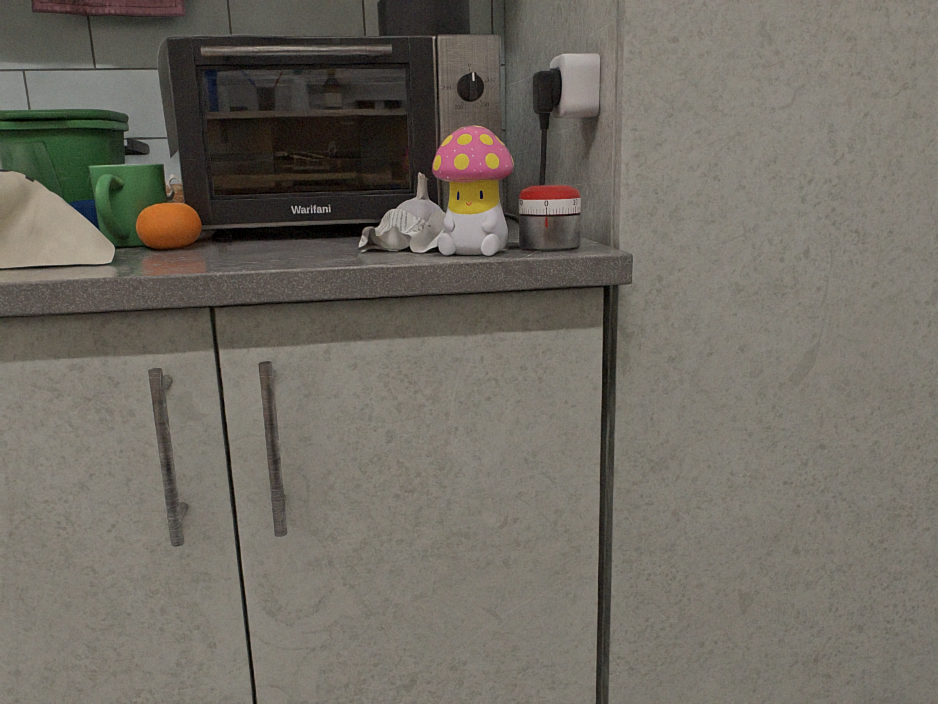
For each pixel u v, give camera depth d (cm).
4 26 113.6
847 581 94.1
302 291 70.7
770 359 85.2
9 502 73.6
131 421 73.5
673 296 81.7
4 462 72.6
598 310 77.8
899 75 79.5
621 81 75.8
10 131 97.7
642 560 89.0
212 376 73.6
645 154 77.5
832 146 80.3
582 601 85.9
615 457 85.3
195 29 117.5
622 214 78.7
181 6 110.9
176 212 85.6
